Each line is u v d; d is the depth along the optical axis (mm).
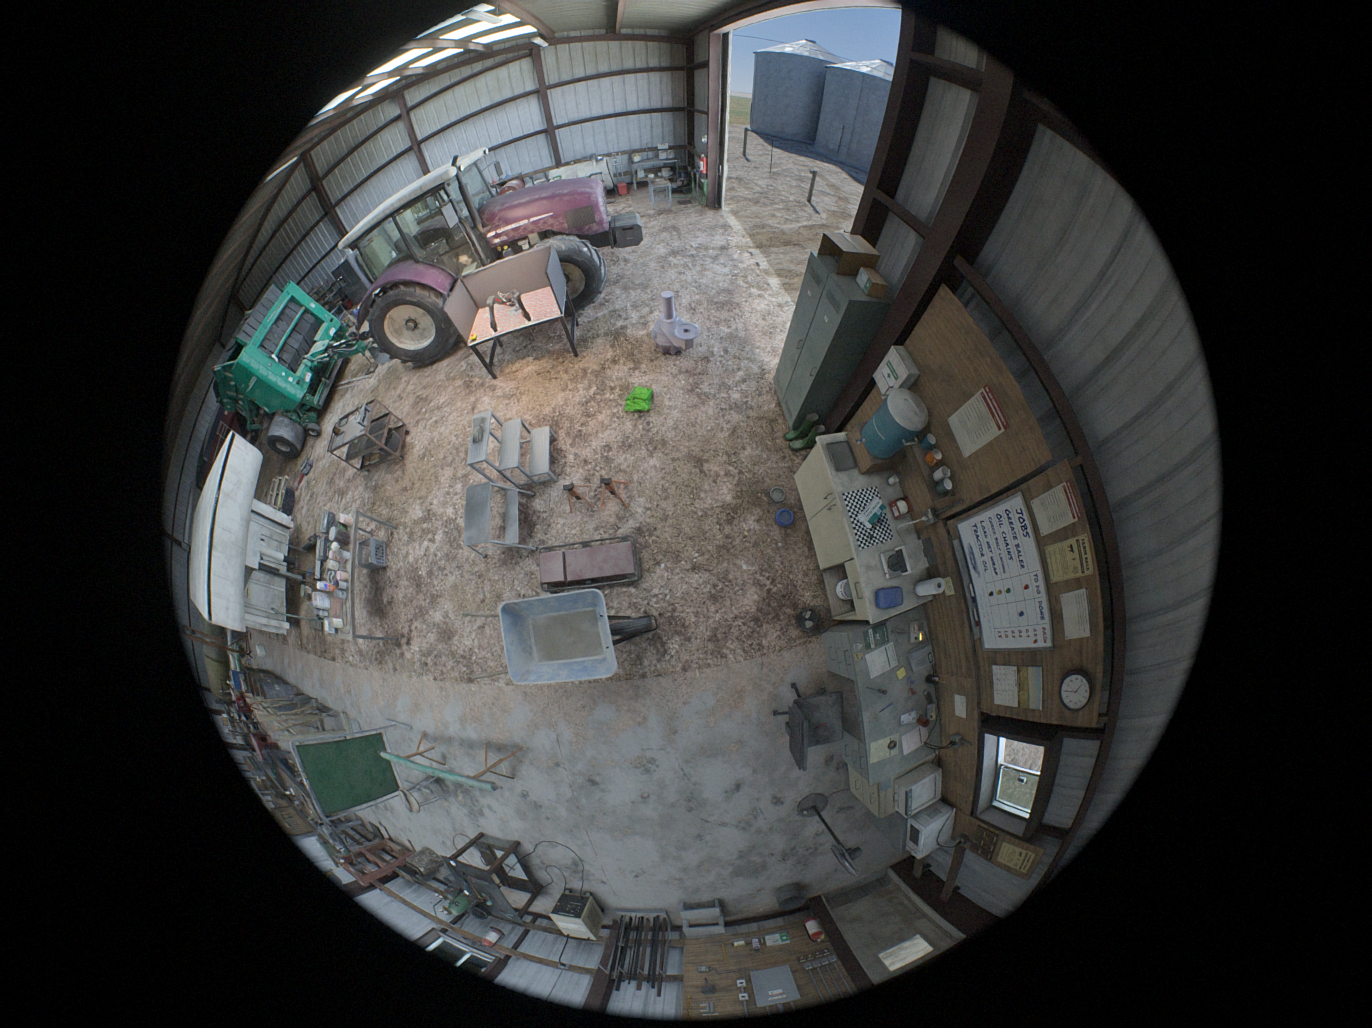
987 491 1427
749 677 2639
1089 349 614
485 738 2321
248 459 1121
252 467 1196
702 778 2275
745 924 1275
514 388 3798
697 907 1511
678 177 5869
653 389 3725
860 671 1971
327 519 2168
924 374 1789
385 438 3063
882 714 1831
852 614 2519
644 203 5890
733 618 2839
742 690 2597
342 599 2048
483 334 3210
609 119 4430
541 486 3306
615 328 4126
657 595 2919
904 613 2106
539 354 3999
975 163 573
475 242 2796
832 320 2082
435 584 2899
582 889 1577
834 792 2124
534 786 2161
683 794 2207
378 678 2404
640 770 2304
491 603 2857
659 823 2067
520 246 3560
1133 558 461
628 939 943
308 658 2260
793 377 3042
